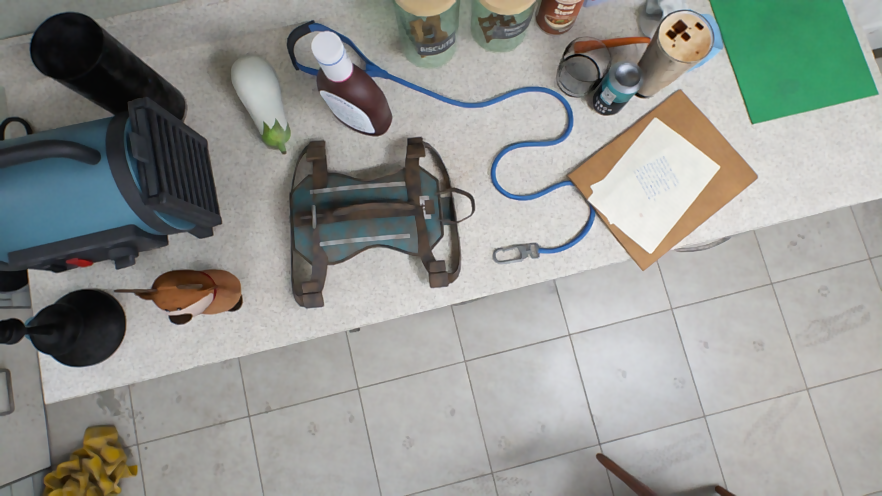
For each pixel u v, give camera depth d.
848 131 0.821
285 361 1.629
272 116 0.757
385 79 0.822
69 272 0.769
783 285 1.691
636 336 1.659
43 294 0.763
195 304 0.652
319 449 1.591
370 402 1.615
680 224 0.789
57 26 0.630
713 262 1.699
